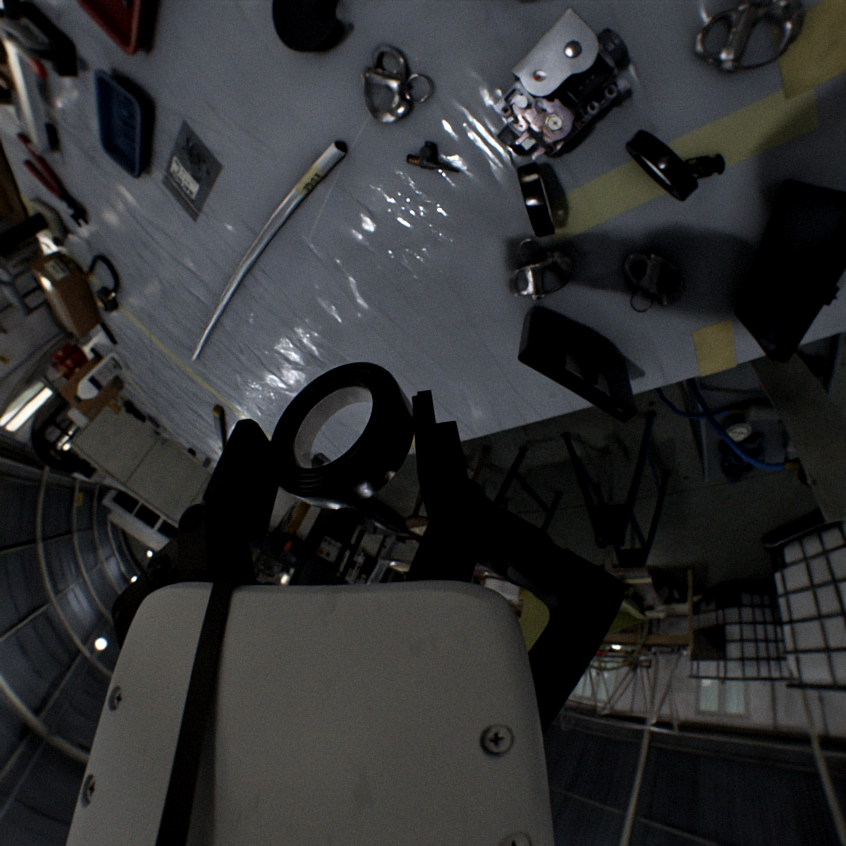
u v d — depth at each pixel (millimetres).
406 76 158
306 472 100
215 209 293
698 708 2911
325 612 51
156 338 596
